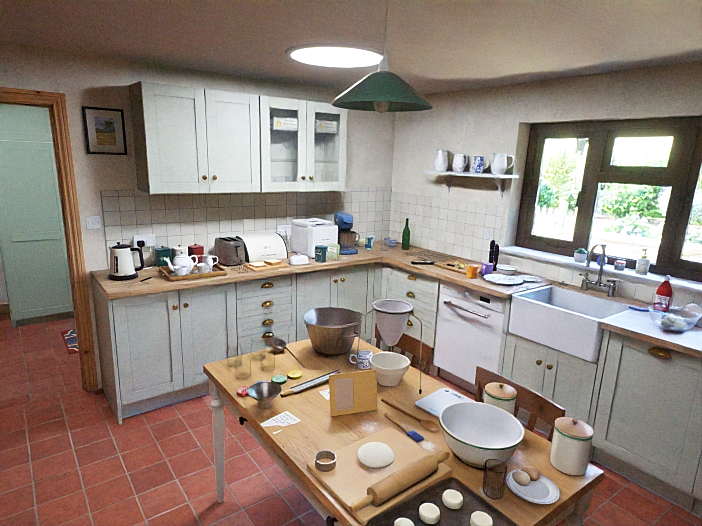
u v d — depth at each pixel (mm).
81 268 3229
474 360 3437
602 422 2722
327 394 2001
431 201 4350
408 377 2185
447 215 4215
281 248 3846
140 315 2987
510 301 3118
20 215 4416
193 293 3156
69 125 3029
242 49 2658
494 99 3696
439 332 3689
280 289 3563
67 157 3043
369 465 1508
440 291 3622
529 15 1869
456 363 3584
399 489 1385
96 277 3123
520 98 3517
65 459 2712
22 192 4388
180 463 2698
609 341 2631
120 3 1916
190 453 2786
